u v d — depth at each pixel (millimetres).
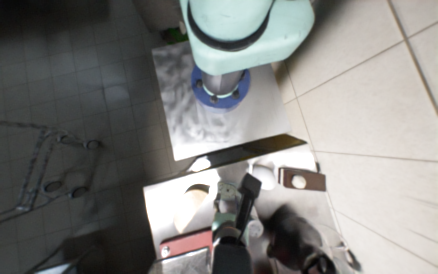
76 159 1116
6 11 1259
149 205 321
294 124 388
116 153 1123
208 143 300
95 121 1151
